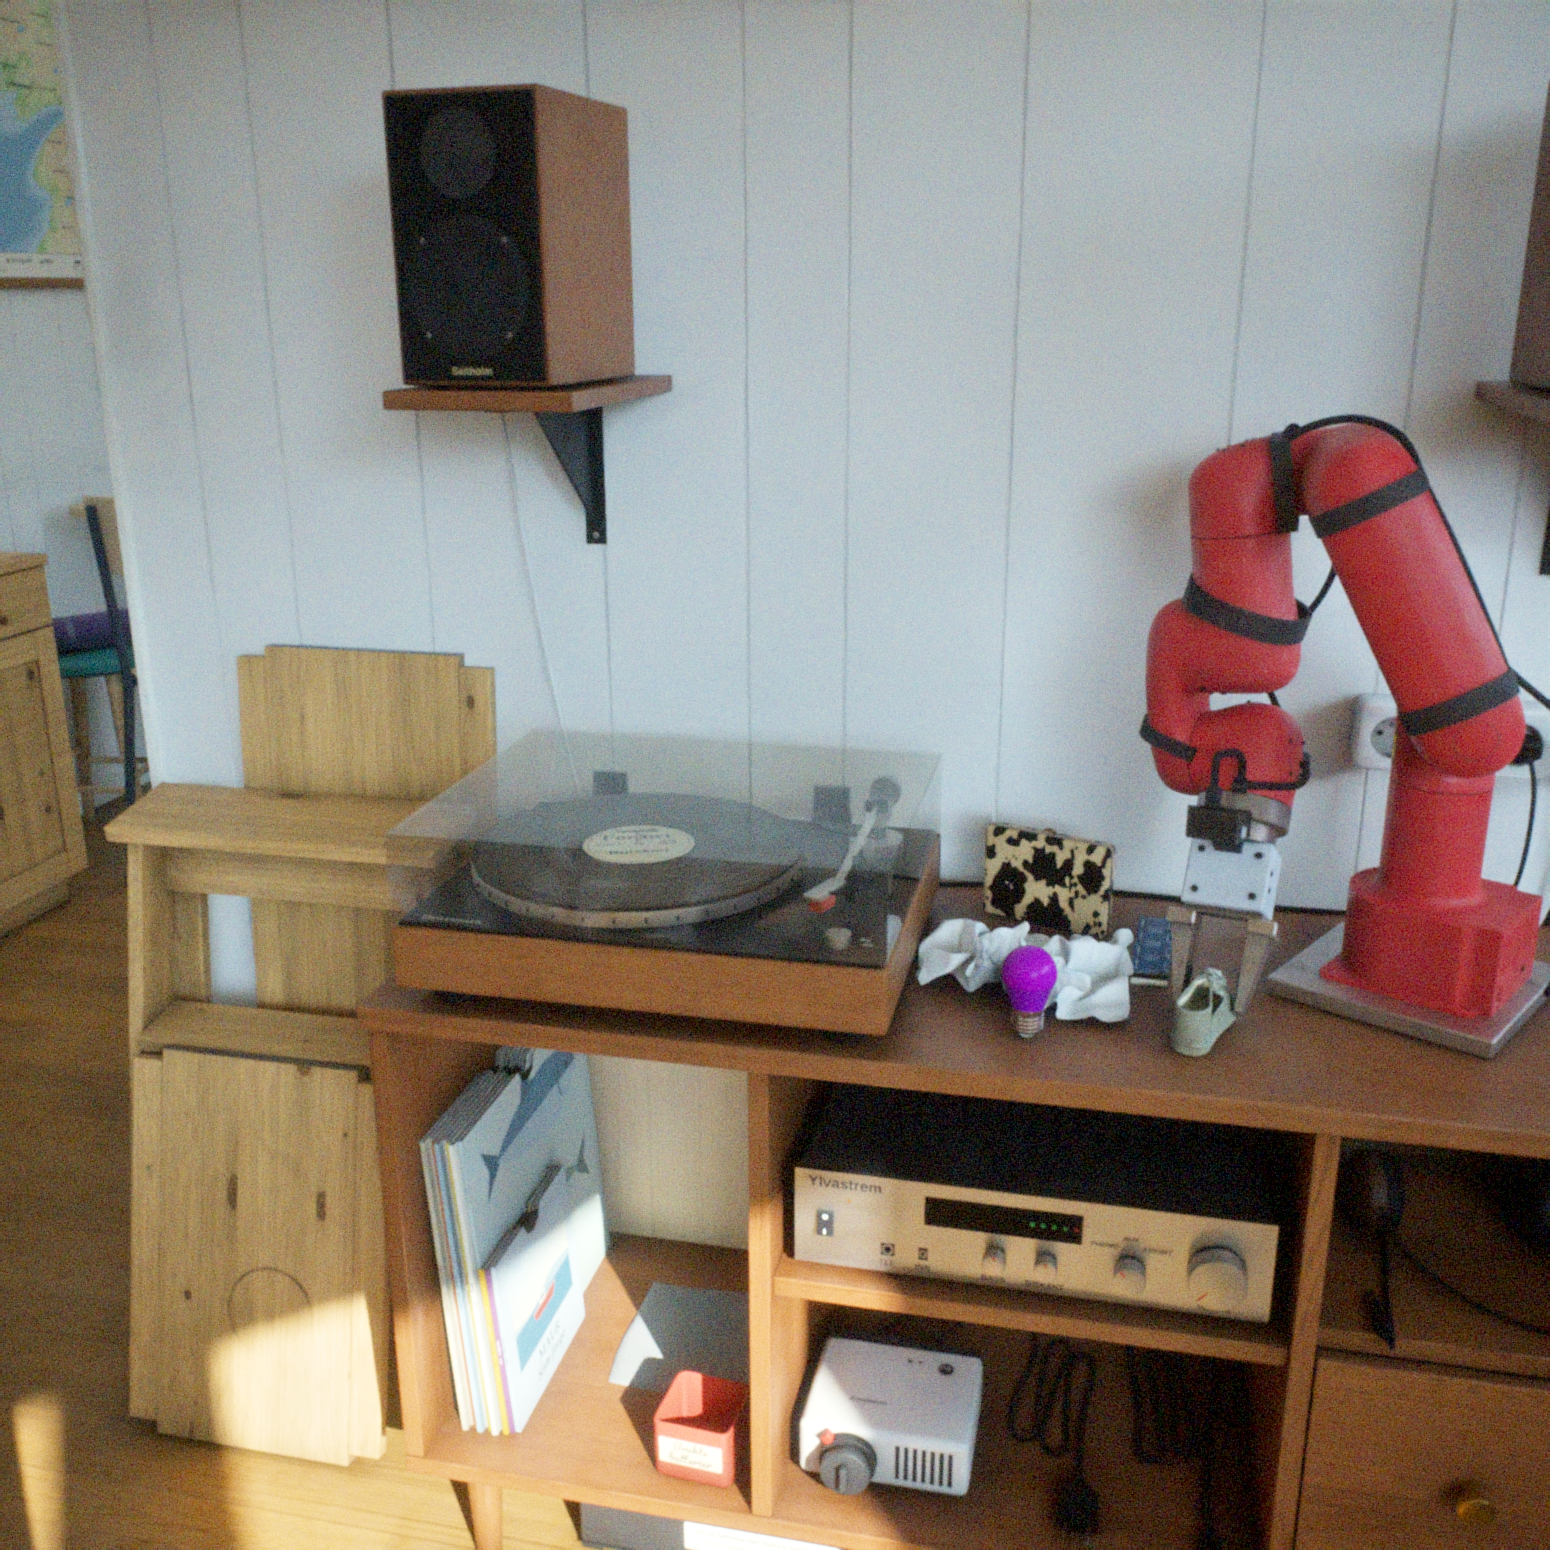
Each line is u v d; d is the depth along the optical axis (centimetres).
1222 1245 123.6
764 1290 131.5
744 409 152.5
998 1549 135.0
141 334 164.9
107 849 350.1
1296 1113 114.9
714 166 146.4
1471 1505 118.6
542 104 121.9
